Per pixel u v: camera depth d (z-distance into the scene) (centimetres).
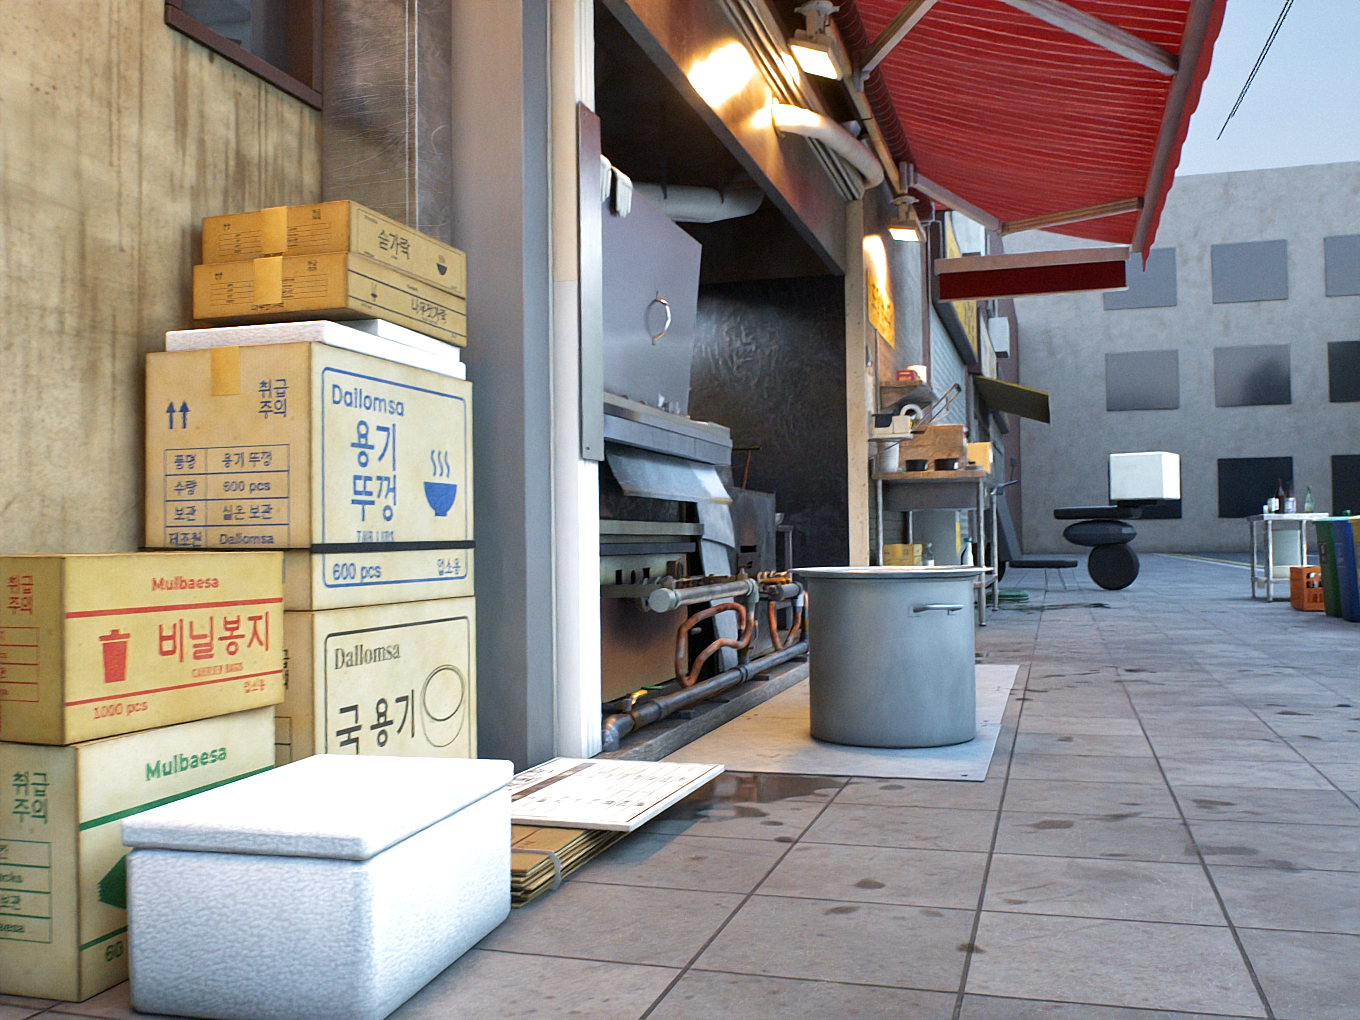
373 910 119.4
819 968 136.1
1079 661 470.1
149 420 180.1
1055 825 202.2
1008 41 523.9
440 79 233.5
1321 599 751.3
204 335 180.6
